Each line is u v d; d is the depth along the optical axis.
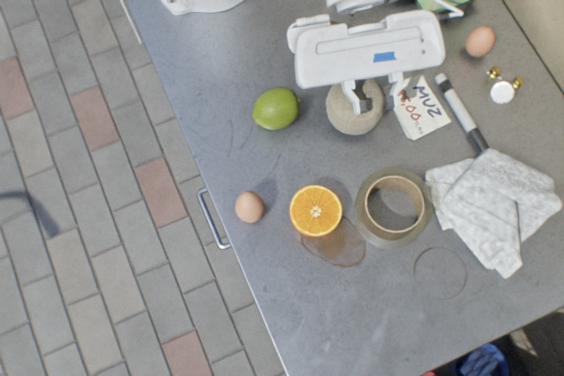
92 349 1.583
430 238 0.840
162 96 1.801
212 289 1.625
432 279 0.823
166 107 1.790
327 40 0.782
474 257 0.831
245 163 0.878
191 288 1.630
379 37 0.789
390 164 0.874
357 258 0.833
